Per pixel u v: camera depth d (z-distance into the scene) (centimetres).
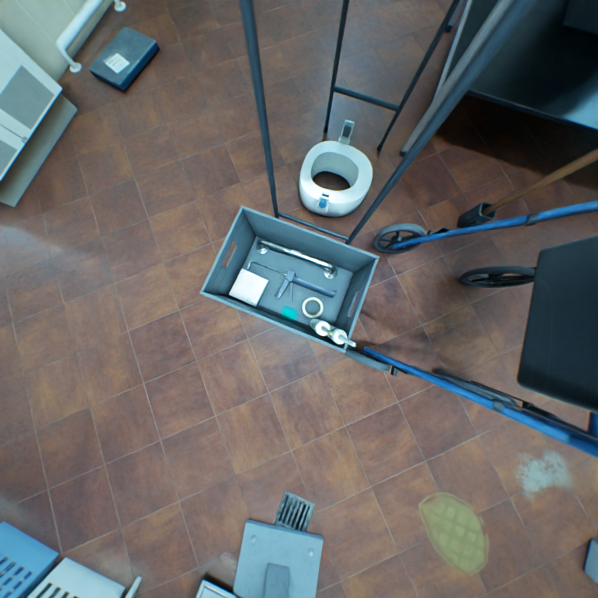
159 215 74.3
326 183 75.1
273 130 78.7
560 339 28.0
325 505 59.9
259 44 85.0
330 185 74.9
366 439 62.3
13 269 72.2
